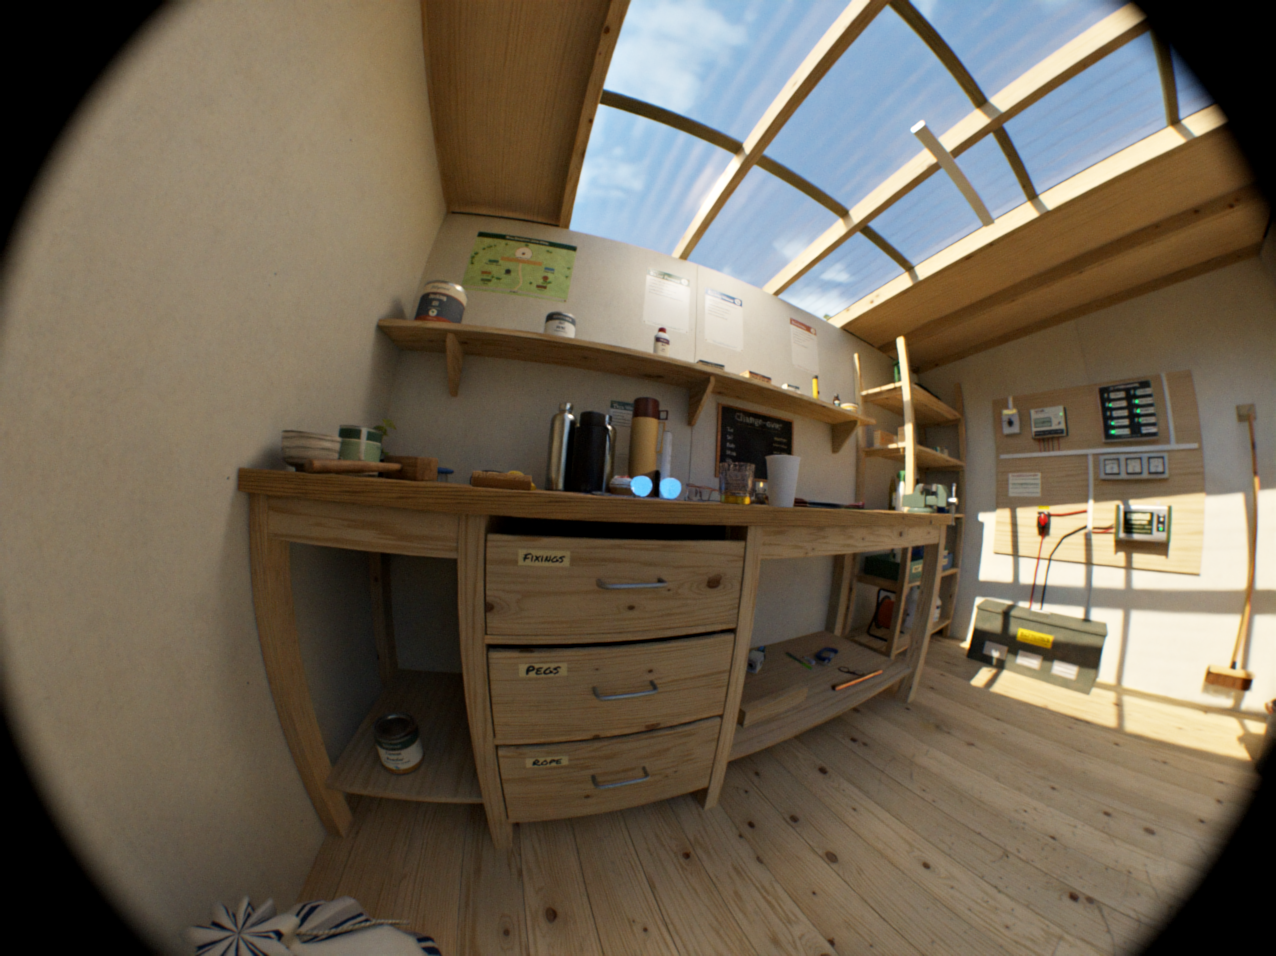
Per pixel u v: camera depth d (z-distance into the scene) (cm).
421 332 78.6
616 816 60.8
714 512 60.1
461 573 47.4
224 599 25.9
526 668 50.5
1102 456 76.2
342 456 53.3
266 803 19.9
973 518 156.6
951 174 53.8
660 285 123.0
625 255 117.8
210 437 23.9
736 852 48.9
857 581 158.6
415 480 60.1
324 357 50.7
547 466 88.2
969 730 72.3
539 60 44.8
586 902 35.1
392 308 76.9
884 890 29.2
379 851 32.8
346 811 36.8
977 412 155.1
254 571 32.9
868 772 68.7
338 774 38.0
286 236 28.5
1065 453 98.2
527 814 48.3
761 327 141.1
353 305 56.7
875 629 159.6
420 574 92.0
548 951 22.8
